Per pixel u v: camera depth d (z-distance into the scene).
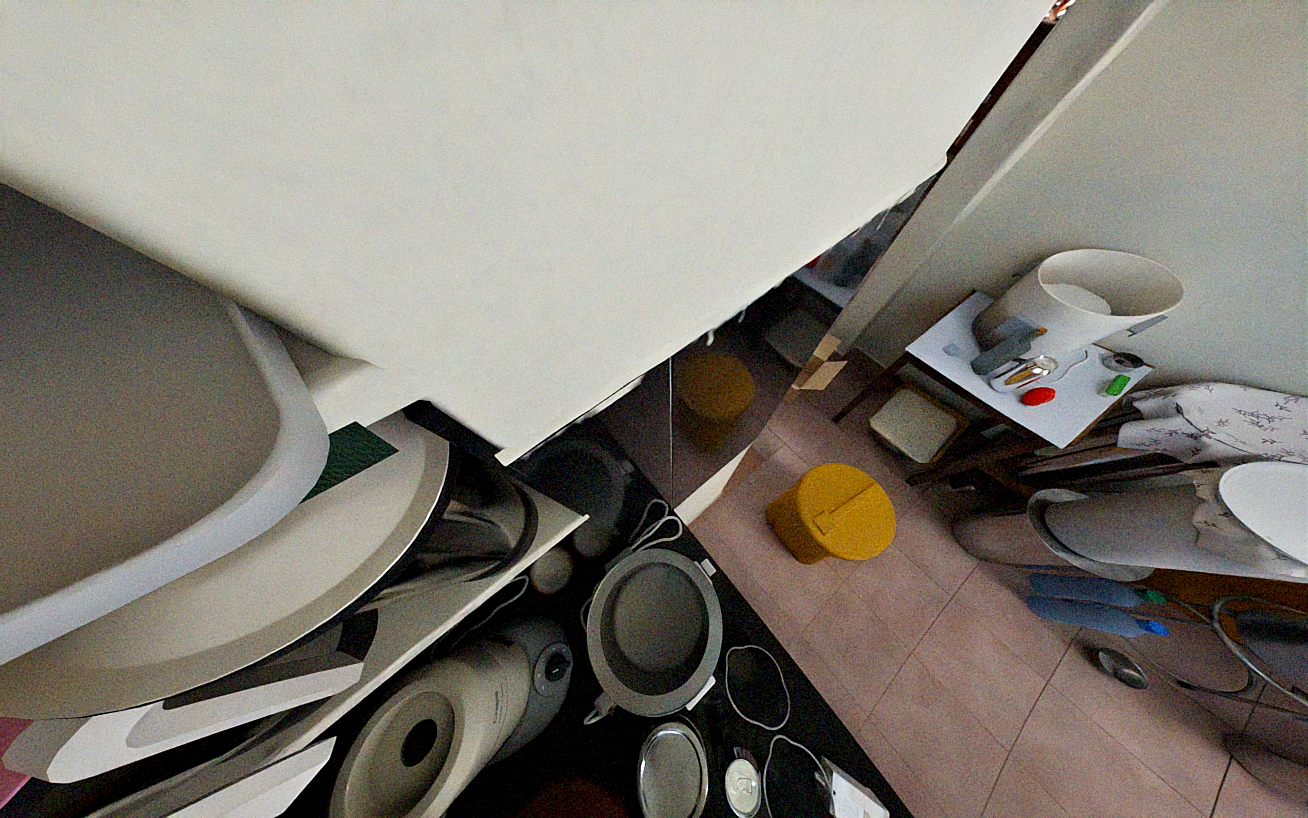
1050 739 1.230
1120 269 1.054
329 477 0.108
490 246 0.093
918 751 1.198
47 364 0.091
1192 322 1.053
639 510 0.498
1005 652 1.321
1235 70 0.866
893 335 1.652
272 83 0.060
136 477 0.079
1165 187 0.965
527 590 0.711
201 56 0.056
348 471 0.110
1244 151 0.898
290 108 0.062
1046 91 0.930
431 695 0.463
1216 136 0.904
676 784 0.481
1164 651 1.349
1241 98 0.874
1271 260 0.948
